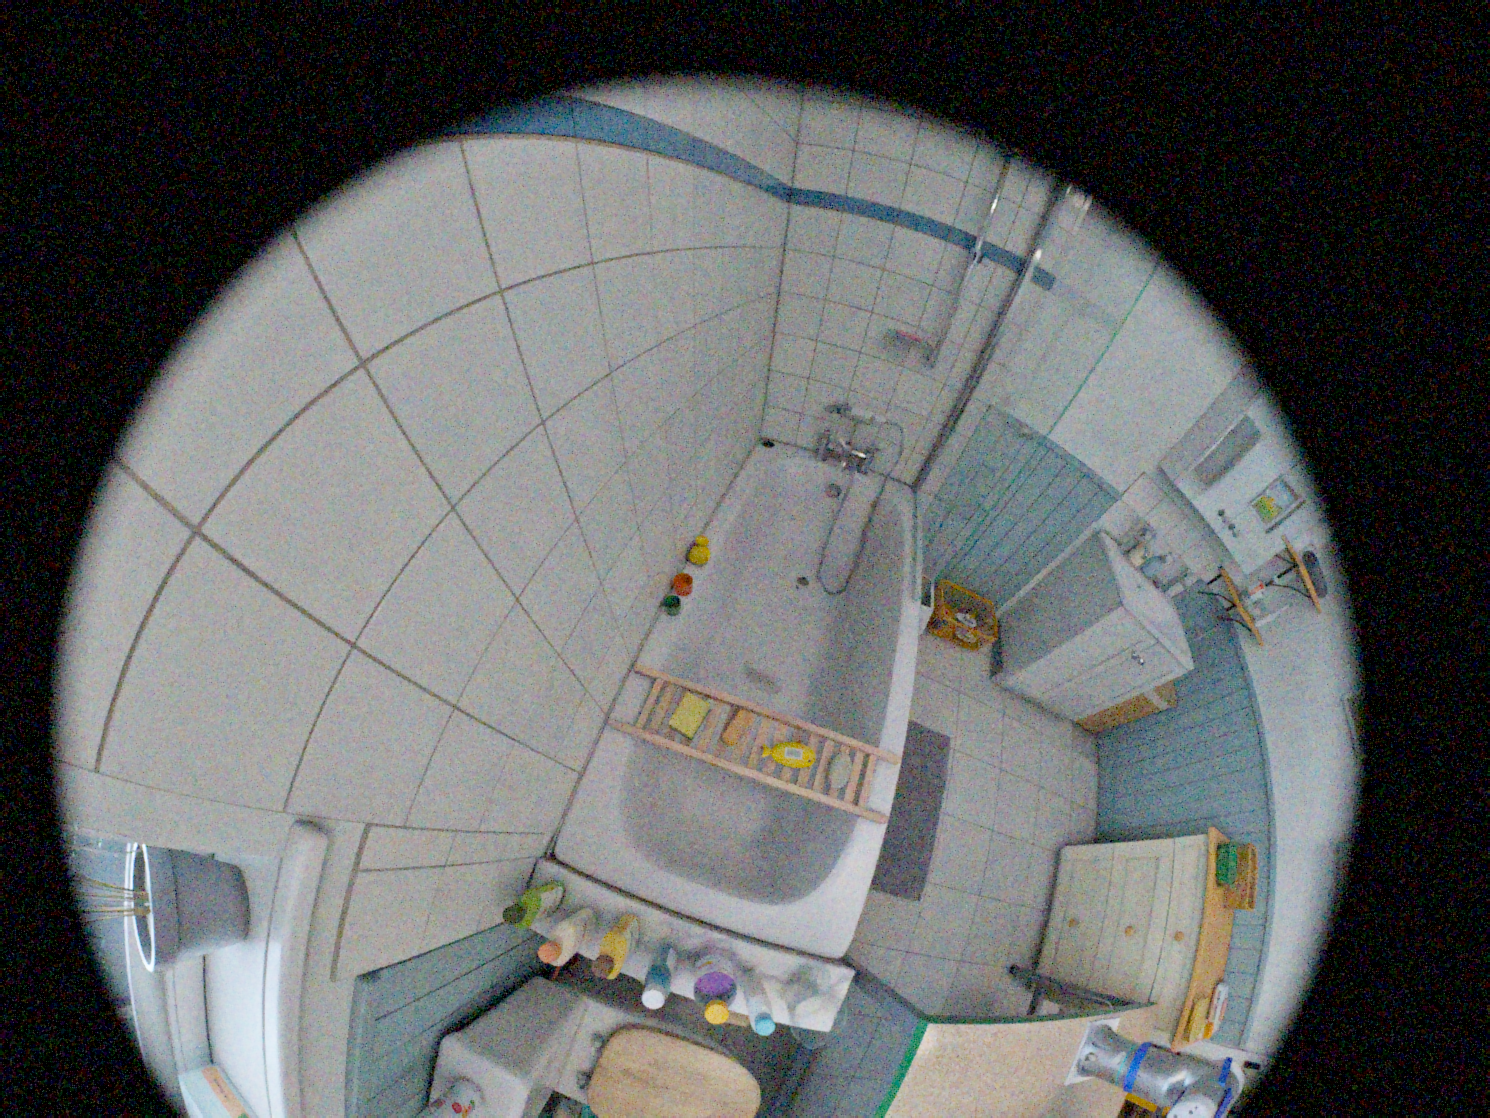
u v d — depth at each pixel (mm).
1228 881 327
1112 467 573
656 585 827
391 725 260
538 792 607
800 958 628
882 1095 446
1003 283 306
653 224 179
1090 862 980
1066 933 949
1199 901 410
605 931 639
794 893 747
